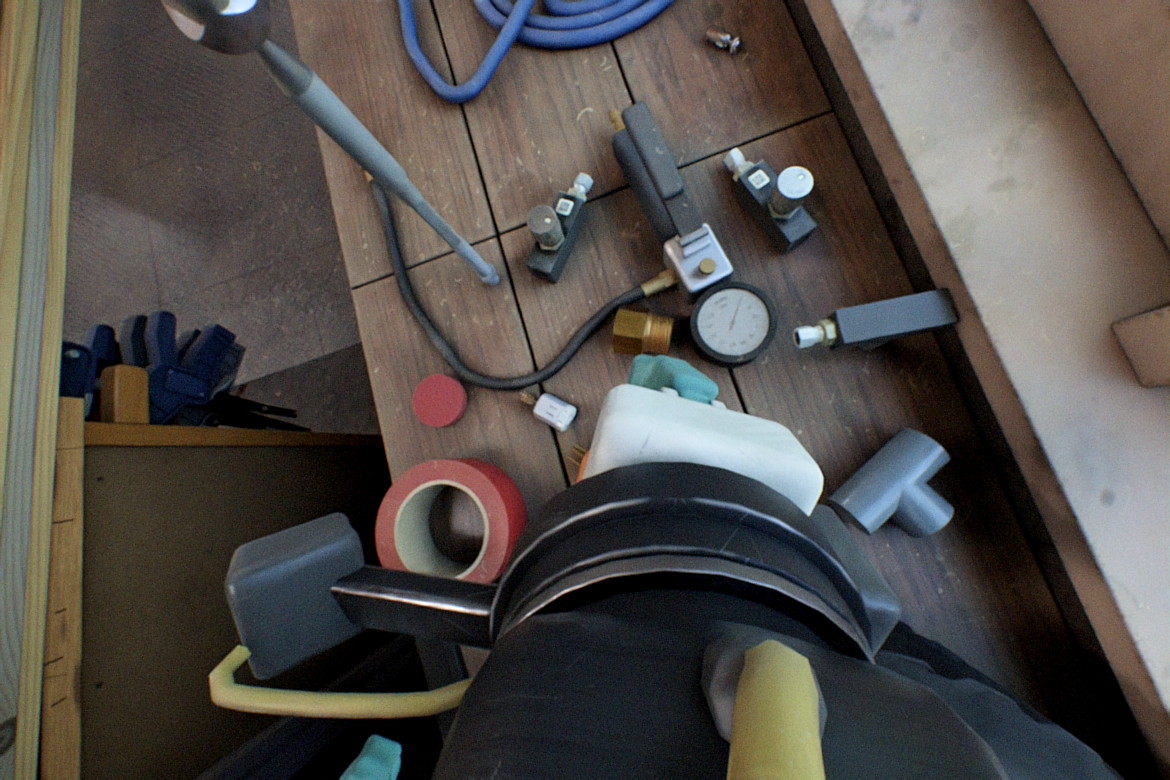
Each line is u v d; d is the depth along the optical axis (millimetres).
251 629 83
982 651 317
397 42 466
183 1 139
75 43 536
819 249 371
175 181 1628
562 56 433
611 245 400
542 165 421
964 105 297
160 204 1625
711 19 413
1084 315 270
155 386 649
